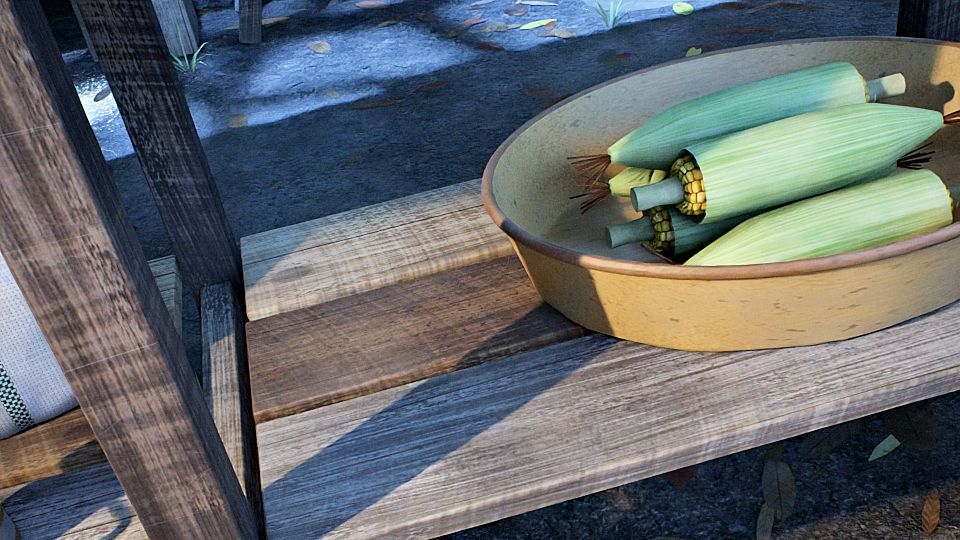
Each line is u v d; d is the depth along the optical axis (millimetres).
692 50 1923
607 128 903
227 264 928
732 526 976
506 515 638
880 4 1967
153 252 1609
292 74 2159
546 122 862
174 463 540
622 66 1919
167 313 535
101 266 465
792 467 1026
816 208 720
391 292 838
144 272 505
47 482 709
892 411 1064
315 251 912
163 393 513
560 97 1843
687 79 914
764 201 725
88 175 441
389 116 1899
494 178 790
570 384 706
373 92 2007
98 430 516
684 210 732
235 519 575
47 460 729
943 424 1041
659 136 775
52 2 2866
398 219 936
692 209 726
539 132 858
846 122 720
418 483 650
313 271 884
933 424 1040
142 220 1707
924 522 941
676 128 771
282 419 724
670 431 652
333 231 936
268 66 2223
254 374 774
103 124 2095
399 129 1844
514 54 2054
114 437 521
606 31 2077
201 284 933
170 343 522
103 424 515
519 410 692
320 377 758
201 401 565
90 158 454
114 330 485
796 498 992
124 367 499
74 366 492
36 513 684
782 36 1915
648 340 715
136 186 1822
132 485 542
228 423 765
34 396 745
